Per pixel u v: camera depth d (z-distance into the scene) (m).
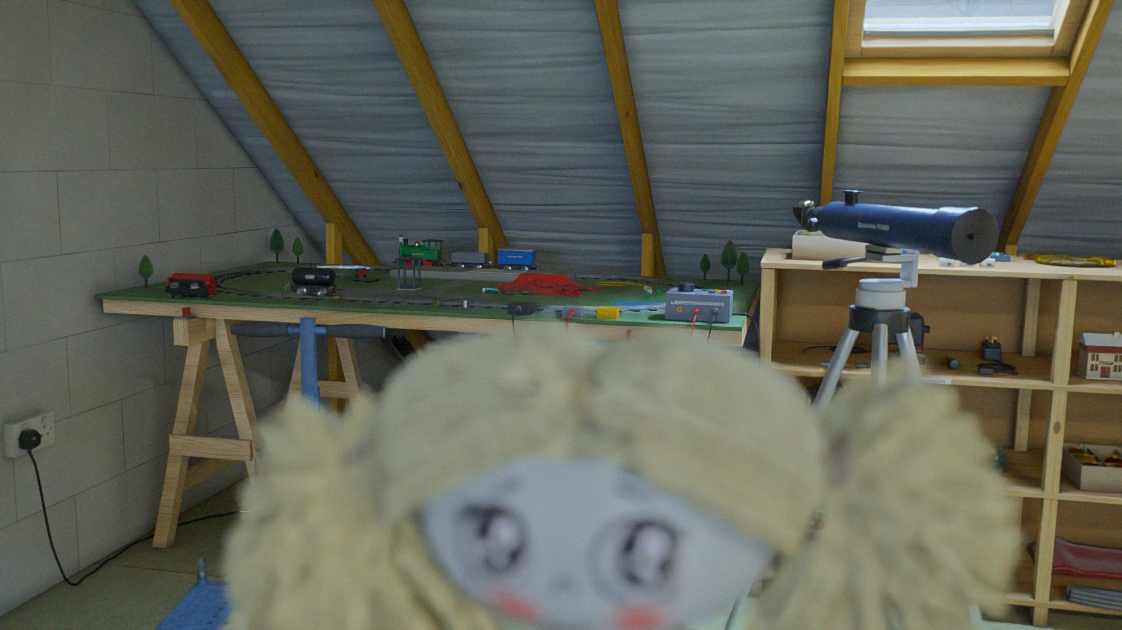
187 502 3.511
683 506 0.228
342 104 3.425
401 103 3.377
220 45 3.139
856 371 2.762
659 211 3.748
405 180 3.790
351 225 4.111
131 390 3.185
